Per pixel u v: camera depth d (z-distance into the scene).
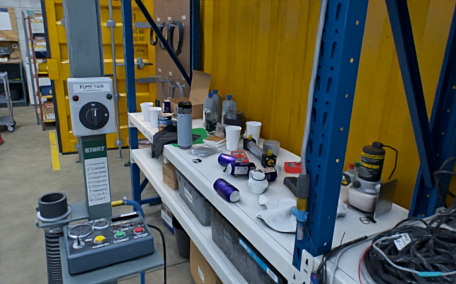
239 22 2.341
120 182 3.592
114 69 3.831
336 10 0.695
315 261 0.845
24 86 7.048
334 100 0.729
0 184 3.473
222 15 2.550
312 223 0.928
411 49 0.868
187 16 2.871
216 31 2.647
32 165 3.977
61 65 3.679
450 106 1.078
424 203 1.189
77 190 3.387
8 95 5.441
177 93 3.315
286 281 1.054
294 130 1.991
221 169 1.582
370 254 0.809
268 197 1.280
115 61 3.816
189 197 1.783
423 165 1.075
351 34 0.694
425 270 0.704
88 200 1.019
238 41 2.381
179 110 1.776
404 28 0.843
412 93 0.912
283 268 0.976
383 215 1.212
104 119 0.912
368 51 1.453
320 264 0.816
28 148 4.538
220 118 2.393
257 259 1.150
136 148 2.740
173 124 2.279
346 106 0.748
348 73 0.722
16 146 4.603
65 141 3.923
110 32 3.774
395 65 1.350
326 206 0.815
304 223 0.832
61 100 3.778
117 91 3.922
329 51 0.725
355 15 0.684
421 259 0.694
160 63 3.686
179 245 2.389
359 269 0.789
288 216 1.137
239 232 1.266
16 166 3.936
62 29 3.582
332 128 0.748
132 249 0.896
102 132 0.920
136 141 2.723
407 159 1.350
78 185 3.497
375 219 1.184
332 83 0.728
